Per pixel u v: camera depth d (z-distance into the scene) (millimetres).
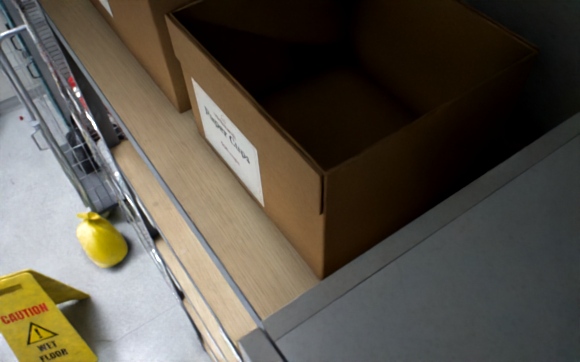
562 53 626
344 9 756
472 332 348
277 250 624
